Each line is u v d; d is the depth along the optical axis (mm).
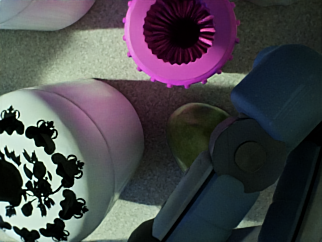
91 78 251
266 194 245
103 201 169
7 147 162
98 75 250
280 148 57
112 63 246
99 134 172
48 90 177
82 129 163
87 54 248
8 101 164
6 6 155
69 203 163
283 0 194
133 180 264
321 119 59
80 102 180
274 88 56
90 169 161
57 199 163
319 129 66
